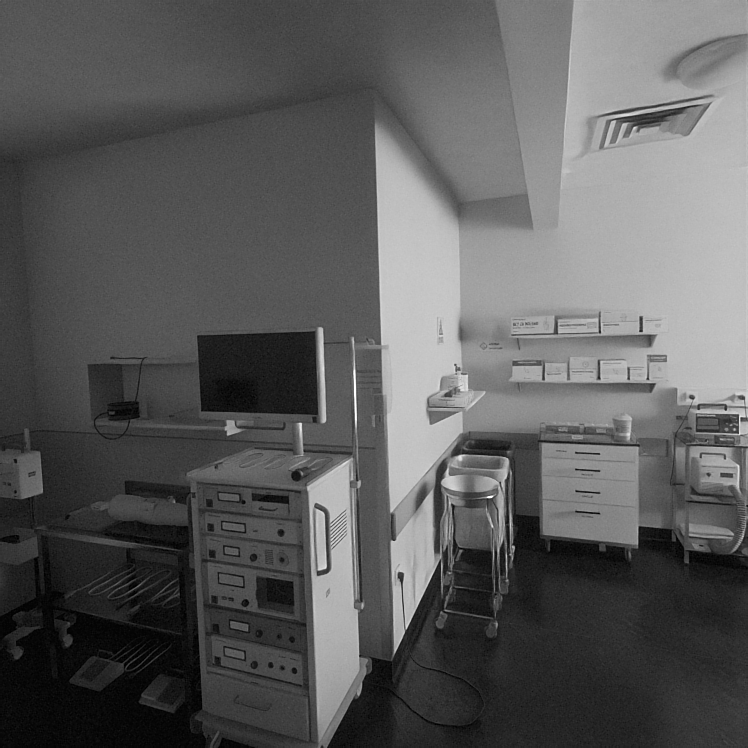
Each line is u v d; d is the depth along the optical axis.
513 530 4.130
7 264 3.167
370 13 1.830
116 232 2.990
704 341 3.940
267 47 2.023
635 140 3.101
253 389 2.062
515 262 4.391
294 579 1.950
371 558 2.559
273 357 2.018
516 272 4.394
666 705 2.347
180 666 2.732
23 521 3.251
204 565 2.099
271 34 1.938
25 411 3.267
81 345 3.157
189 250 2.815
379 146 2.442
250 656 2.051
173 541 2.304
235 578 2.048
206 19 1.836
